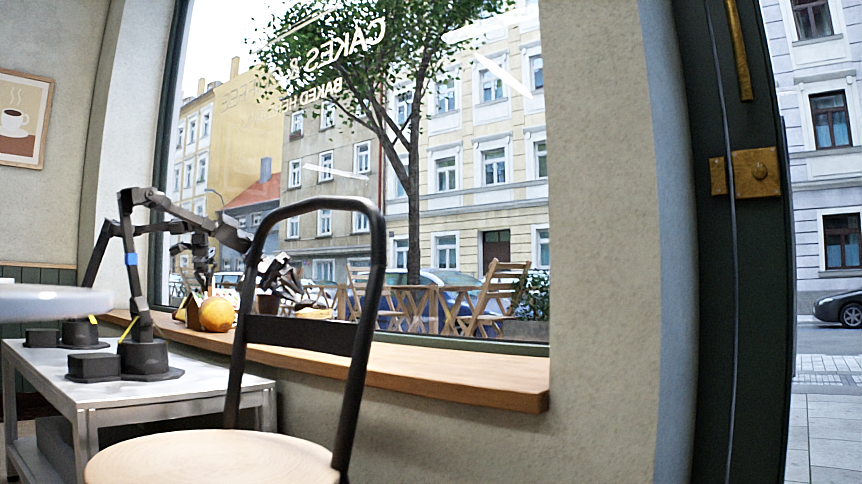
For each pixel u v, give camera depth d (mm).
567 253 770
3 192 2309
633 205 707
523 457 785
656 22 802
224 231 1305
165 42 2726
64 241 2578
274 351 1187
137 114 2598
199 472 669
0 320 325
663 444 685
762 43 844
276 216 991
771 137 828
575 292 756
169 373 1139
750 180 831
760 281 829
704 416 868
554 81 802
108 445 1271
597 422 713
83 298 430
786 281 798
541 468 763
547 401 764
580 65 773
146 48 2633
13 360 1289
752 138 852
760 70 842
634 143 711
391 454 966
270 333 932
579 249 757
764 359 810
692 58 930
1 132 2293
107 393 905
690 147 915
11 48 2330
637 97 711
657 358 666
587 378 731
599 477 700
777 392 786
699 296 901
